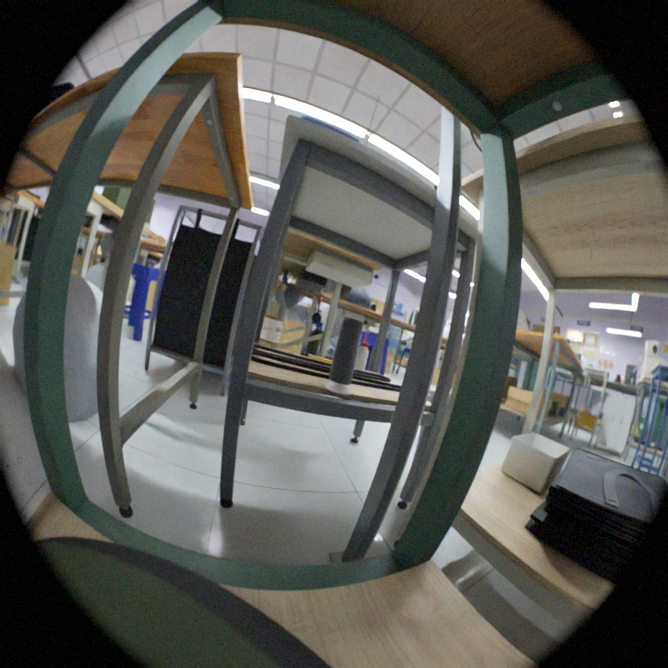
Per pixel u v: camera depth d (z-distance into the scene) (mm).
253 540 312
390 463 292
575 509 122
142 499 253
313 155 372
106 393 187
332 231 801
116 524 94
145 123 260
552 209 290
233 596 90
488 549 191
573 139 122
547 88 80
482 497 303
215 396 881
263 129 3079
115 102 54
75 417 260
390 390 609
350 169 398
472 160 2524
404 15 99
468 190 401
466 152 2435
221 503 364
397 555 204
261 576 142
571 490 143
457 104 187
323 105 2425
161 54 61
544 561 108
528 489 311
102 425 182
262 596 112
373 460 781
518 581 114
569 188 210
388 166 386
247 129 3079
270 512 405
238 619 70
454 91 169
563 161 170
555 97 78
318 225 782
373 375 779
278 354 657
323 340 1310
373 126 2649
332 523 426
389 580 158
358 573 175
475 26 72
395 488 304
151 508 250
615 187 105
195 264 850
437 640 70
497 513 249
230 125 328
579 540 81
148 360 785
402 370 4599
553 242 377
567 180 177
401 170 395
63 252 70
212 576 116
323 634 86
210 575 116
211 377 1070
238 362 362
